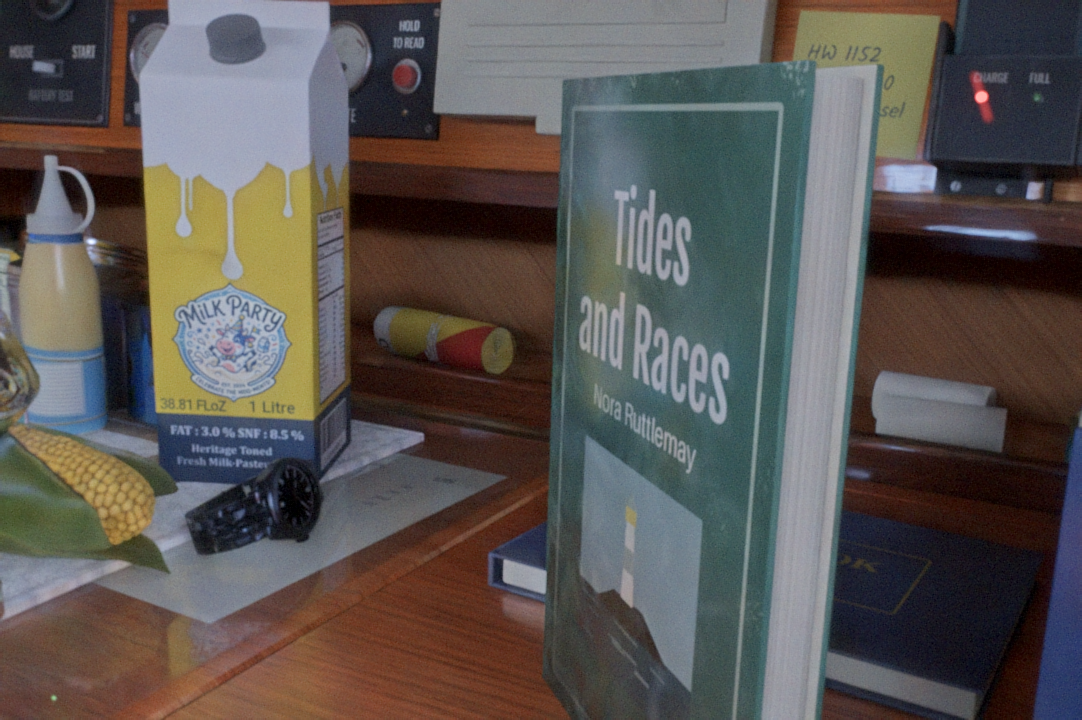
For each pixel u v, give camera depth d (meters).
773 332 0.246
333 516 0.574
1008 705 0.406
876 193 0.564
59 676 0.402
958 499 0.637
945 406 0.715
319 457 0.604
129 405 0.691
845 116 0.239
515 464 0.674
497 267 1.037
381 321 0.959
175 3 0.584
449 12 0.652
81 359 0.662
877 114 0.237
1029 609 0.490
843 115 0.238
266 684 0.402
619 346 0.329
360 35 0.714
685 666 0.297
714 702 0.281
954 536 0.531
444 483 0.632
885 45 0.565
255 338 0.579
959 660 0.404
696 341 0.282
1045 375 0.822
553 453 0.390
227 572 0.499
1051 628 0.229
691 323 0.284
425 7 0.691
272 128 0.555
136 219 1.256
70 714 0.377
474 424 0.757
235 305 0.576
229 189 0.562
